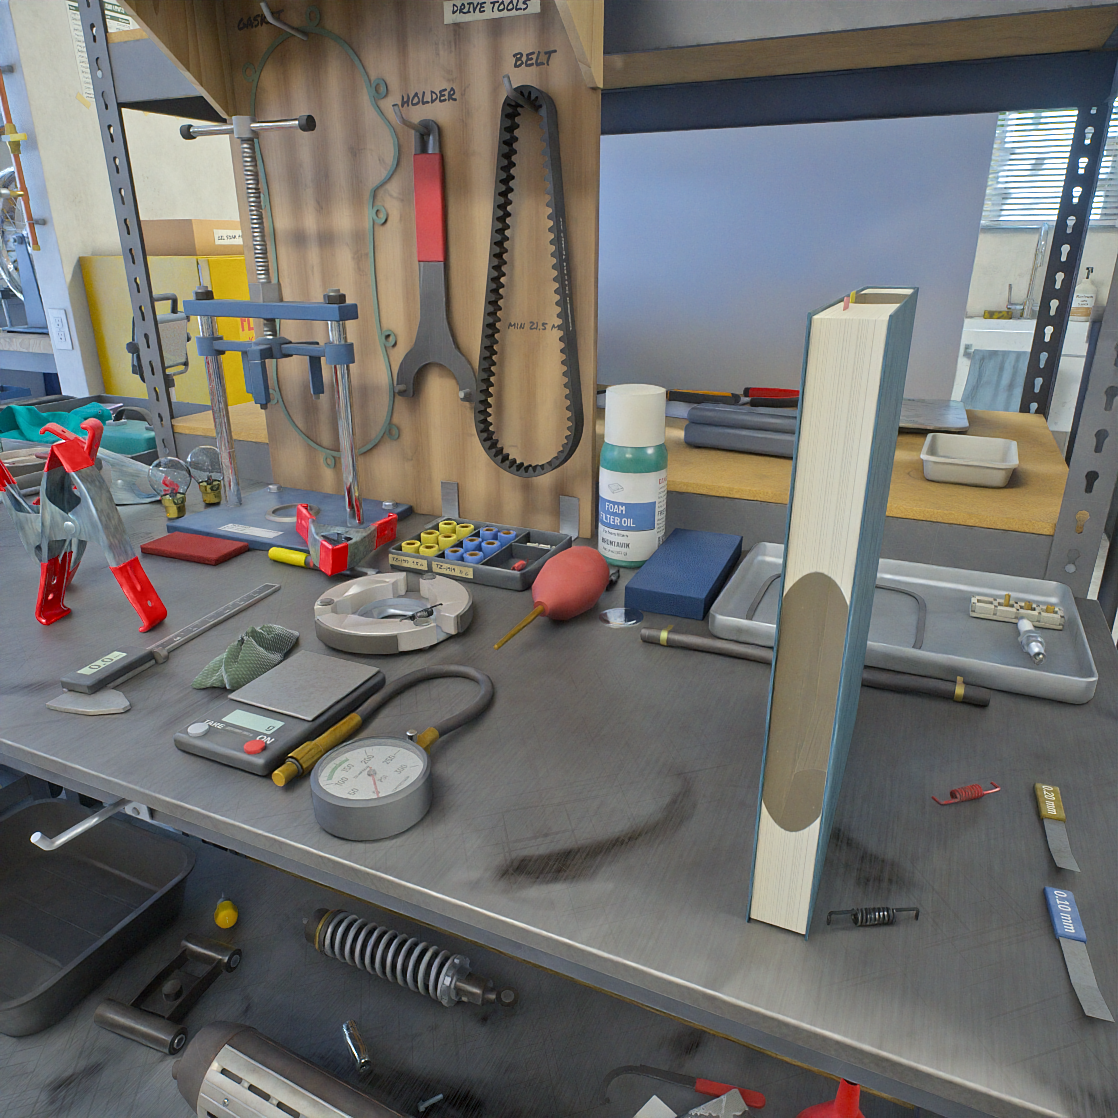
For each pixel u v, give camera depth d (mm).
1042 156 3136
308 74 851
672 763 506
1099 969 362
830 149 1324
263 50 863
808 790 481
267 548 855
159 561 832
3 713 563
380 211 868
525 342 847
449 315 874
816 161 1338
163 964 1165
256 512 944
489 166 803
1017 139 3152
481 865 424
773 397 1328
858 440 298
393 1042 1050
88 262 2347
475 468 923
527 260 818
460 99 793
